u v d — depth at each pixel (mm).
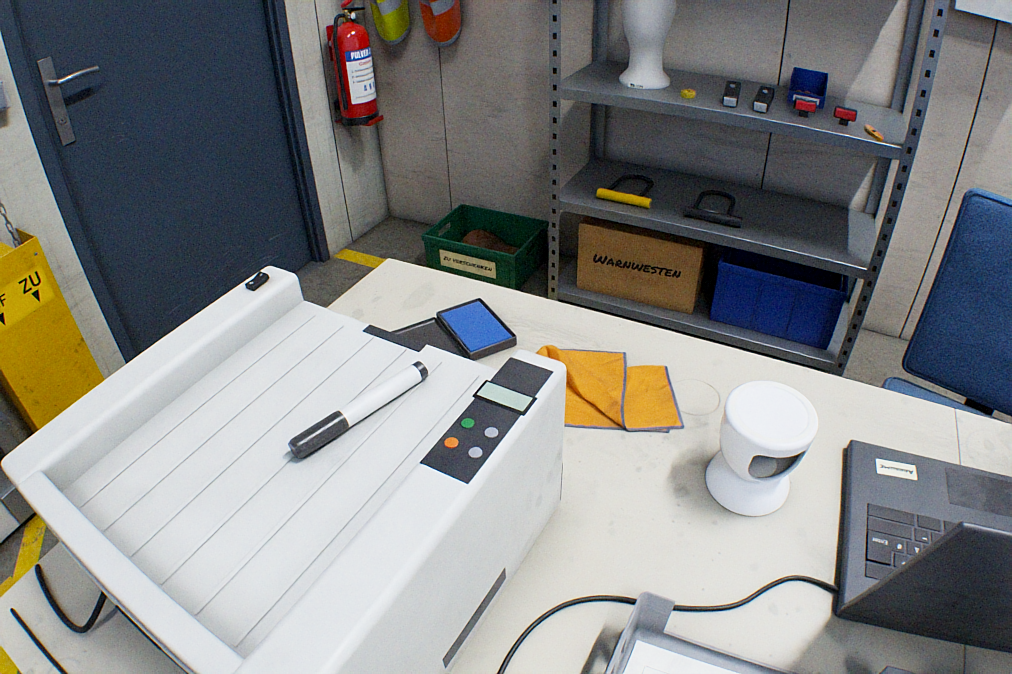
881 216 1800
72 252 1492
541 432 489
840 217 1771
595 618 513
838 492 605
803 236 1672
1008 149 1473
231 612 355
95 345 1630
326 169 2383
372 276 994
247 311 581
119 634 485
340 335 597
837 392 733
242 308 581
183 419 501
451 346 835
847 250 1605
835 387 740
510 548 507
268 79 2036
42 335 1329
